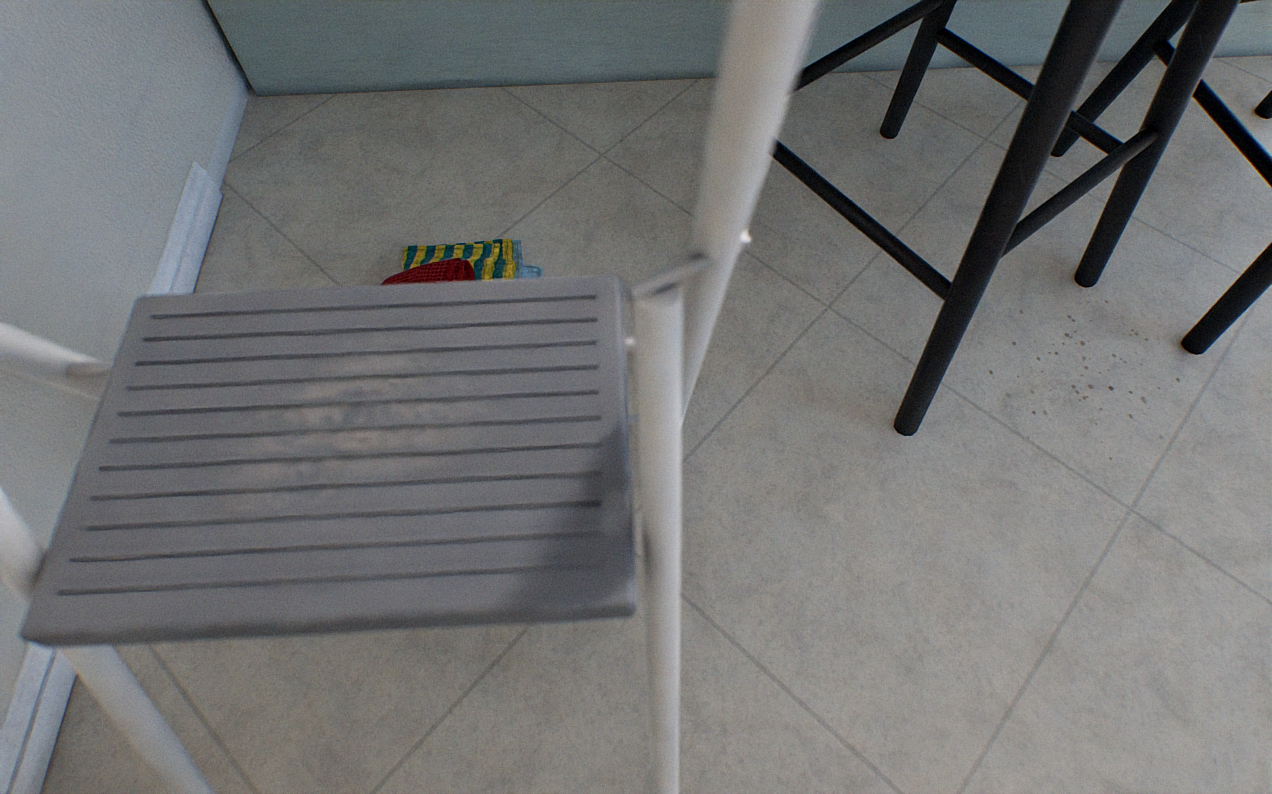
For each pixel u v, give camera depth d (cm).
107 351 86.4
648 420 34.4
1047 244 105.7
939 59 122.7
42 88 78.3
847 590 82.0
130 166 91.9
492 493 40.0
